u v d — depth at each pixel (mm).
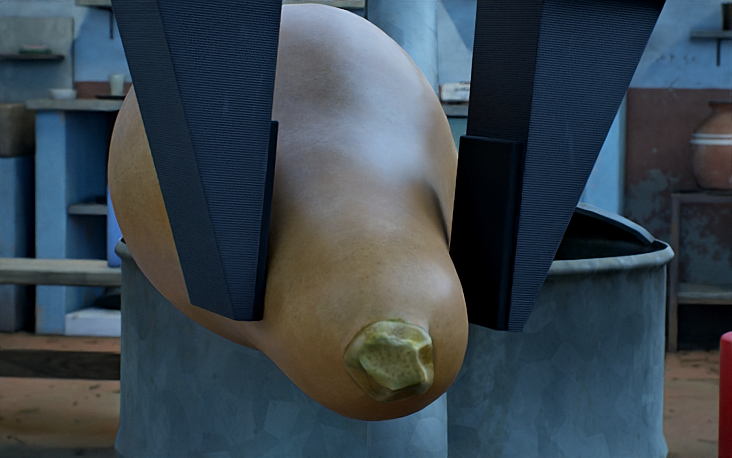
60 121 7414
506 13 354
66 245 7464
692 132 7588
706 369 6757
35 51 7839
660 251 658
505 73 353
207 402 624
